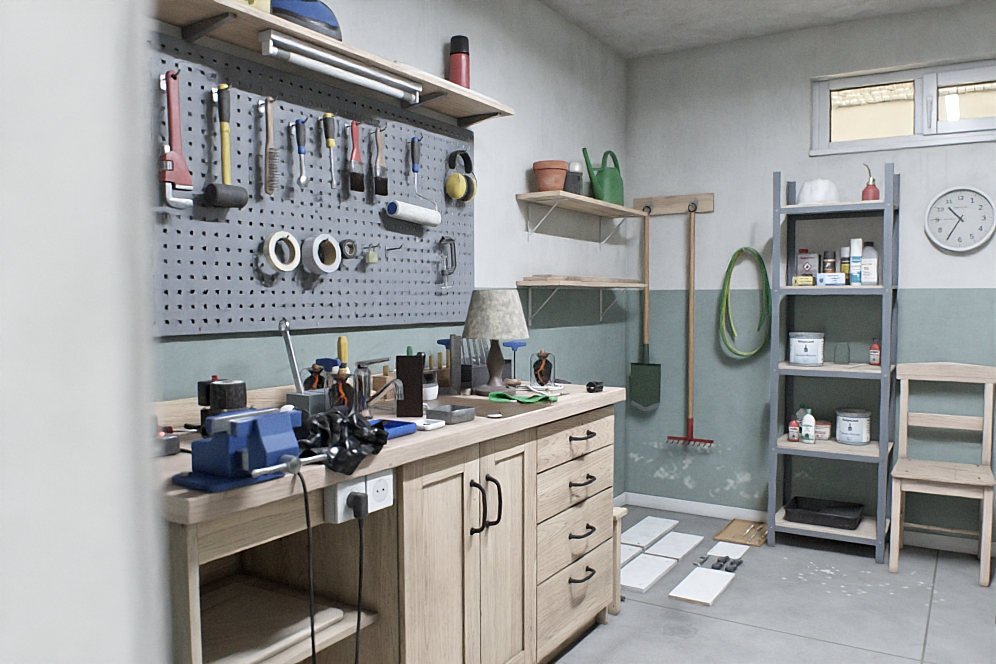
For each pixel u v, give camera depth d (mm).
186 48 1894
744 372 4019
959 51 3415
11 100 190
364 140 2459
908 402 3599
